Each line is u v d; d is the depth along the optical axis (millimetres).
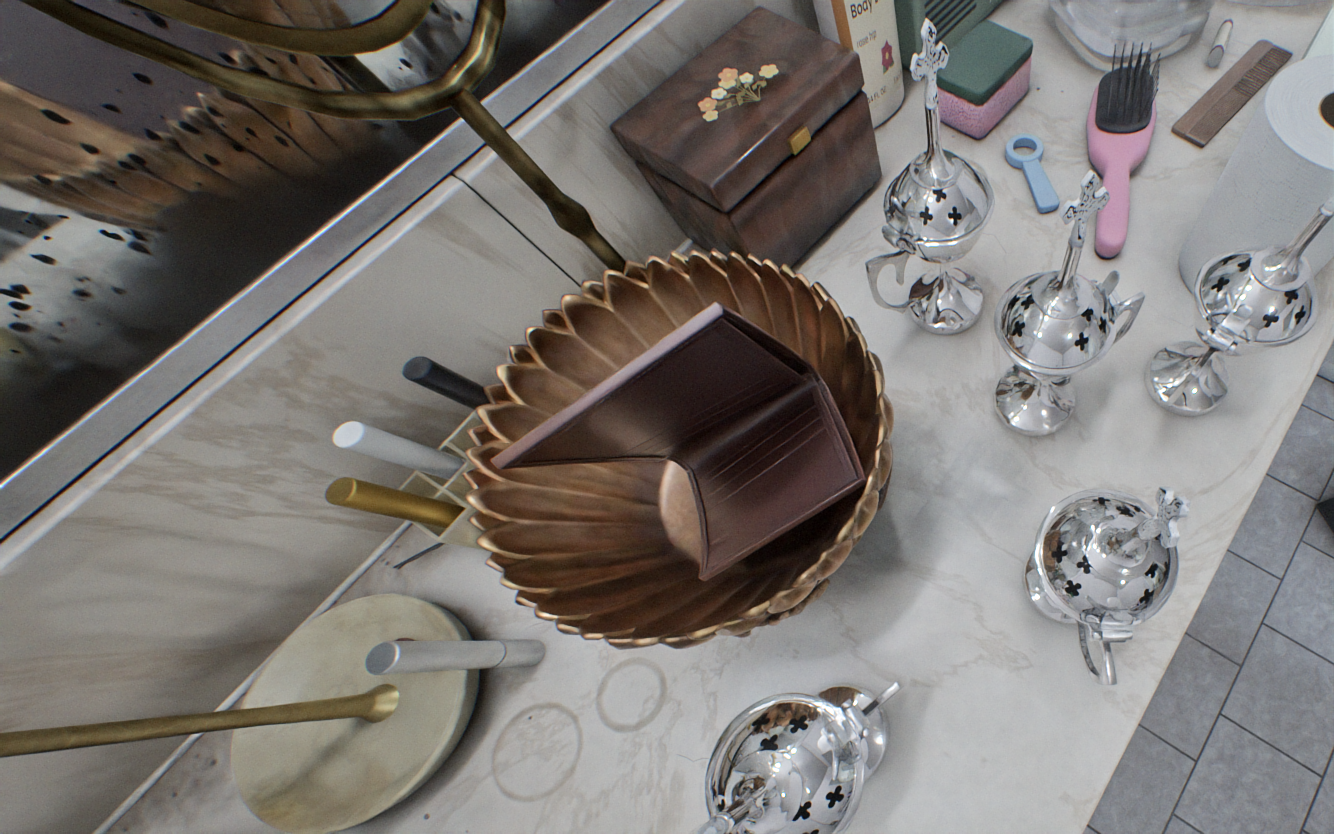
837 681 254
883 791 239
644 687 256
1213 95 366
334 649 256
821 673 256
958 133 367
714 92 269
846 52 276
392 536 281
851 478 197
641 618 179
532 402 195
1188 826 964
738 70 274
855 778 170
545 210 261
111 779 235
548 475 200
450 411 273
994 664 255
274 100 150
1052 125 366
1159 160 354
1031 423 285
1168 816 970
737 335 144
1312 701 1025
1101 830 966
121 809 243
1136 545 155
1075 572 177
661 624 174
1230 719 1021
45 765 214
